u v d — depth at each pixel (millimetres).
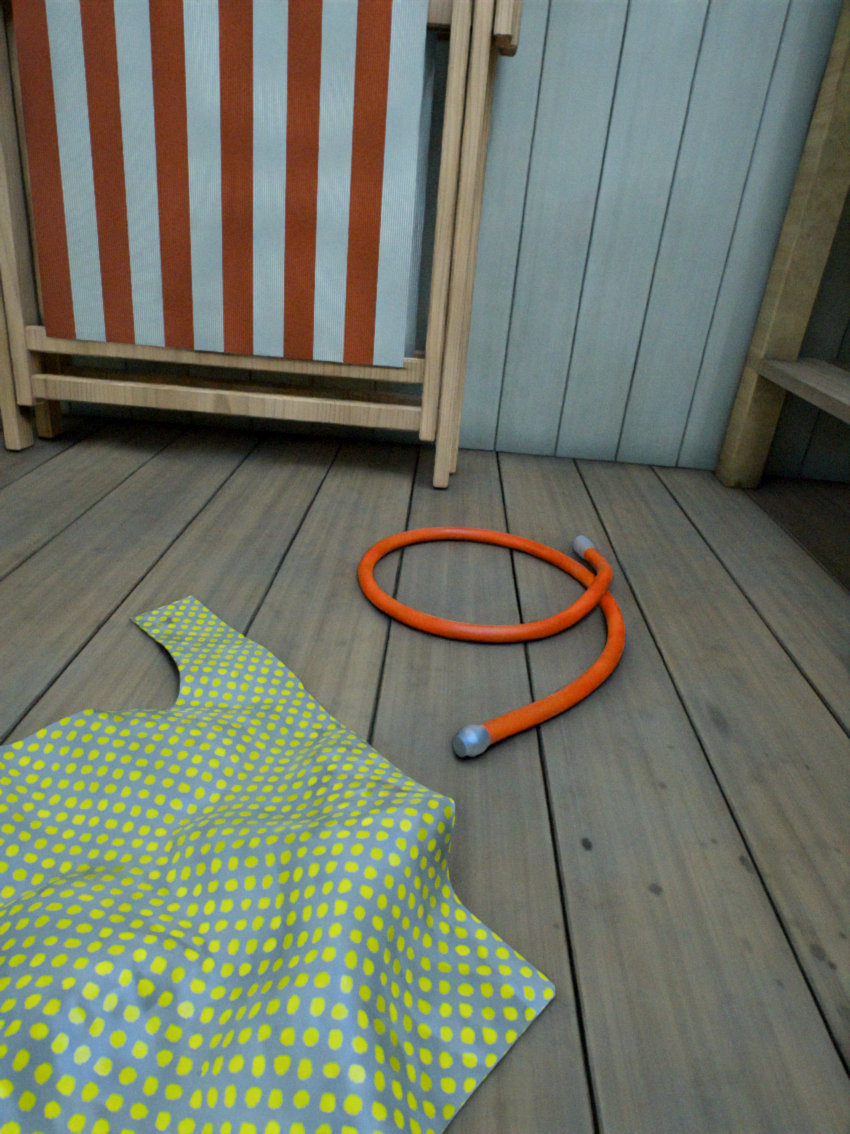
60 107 804
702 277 987
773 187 935
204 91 794
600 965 359
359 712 522
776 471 1105
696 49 873
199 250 850
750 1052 326
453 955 353
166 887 374
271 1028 290
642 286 996
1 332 890
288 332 878
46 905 343
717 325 1014
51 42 782
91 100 800
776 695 581
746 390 996
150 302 875
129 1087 286
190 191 829
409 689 551
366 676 562
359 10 763
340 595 673
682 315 1010
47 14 773
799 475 1107
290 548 756
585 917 383
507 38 762
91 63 787
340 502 880
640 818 450
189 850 384
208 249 850
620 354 1038
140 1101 283
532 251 983
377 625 631
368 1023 294
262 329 878
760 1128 299
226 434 1089
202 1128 279
